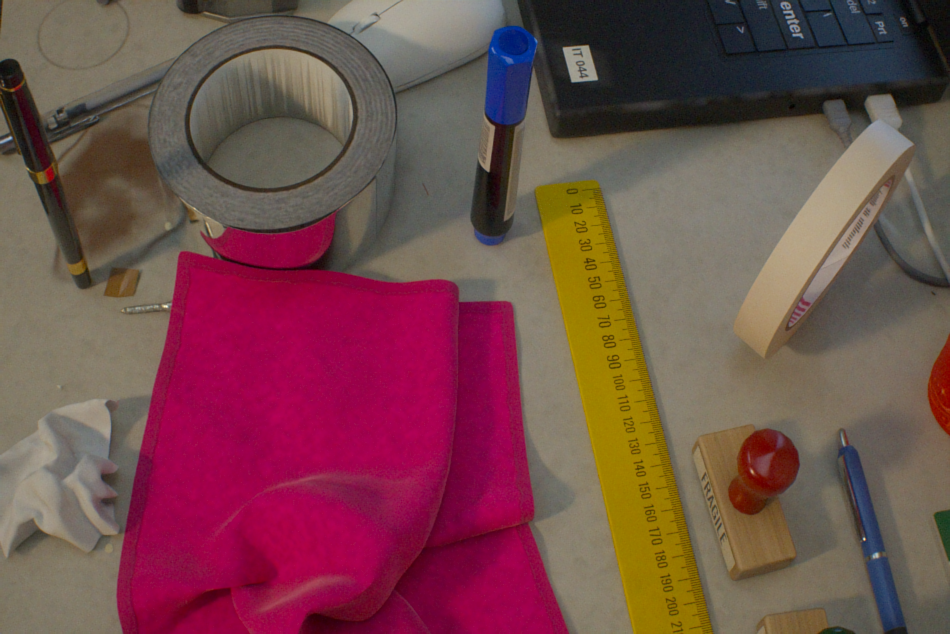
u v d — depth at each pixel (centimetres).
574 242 58.1
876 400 55.6
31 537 48.9
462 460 52.0
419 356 53.5
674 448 53.5
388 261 57.1
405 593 49.1
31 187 57.5
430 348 53.4
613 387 54.5
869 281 58.8
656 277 57.9
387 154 54.1
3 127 59.2
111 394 52.5
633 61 61.7
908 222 60.9
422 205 58.8
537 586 49.8
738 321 51.5
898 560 51.7
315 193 52.8
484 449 52.4
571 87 60.4
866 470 53.7
